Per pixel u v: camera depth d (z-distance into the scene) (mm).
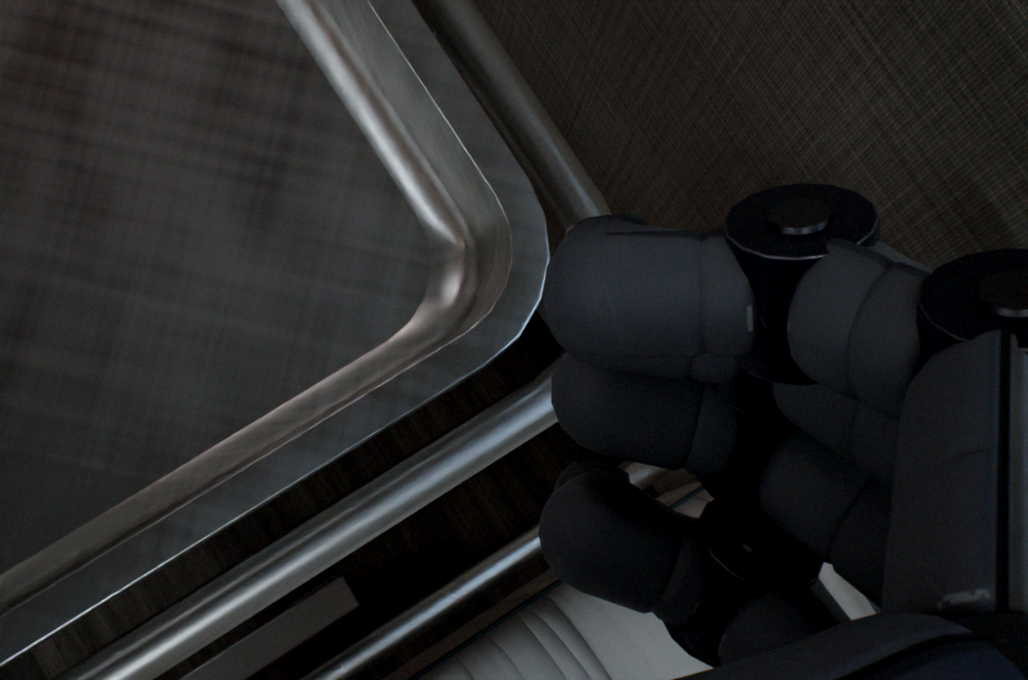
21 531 296
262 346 307
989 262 118
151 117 314
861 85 555
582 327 132
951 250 564
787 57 593
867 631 85
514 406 296
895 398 119
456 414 1246
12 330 303
